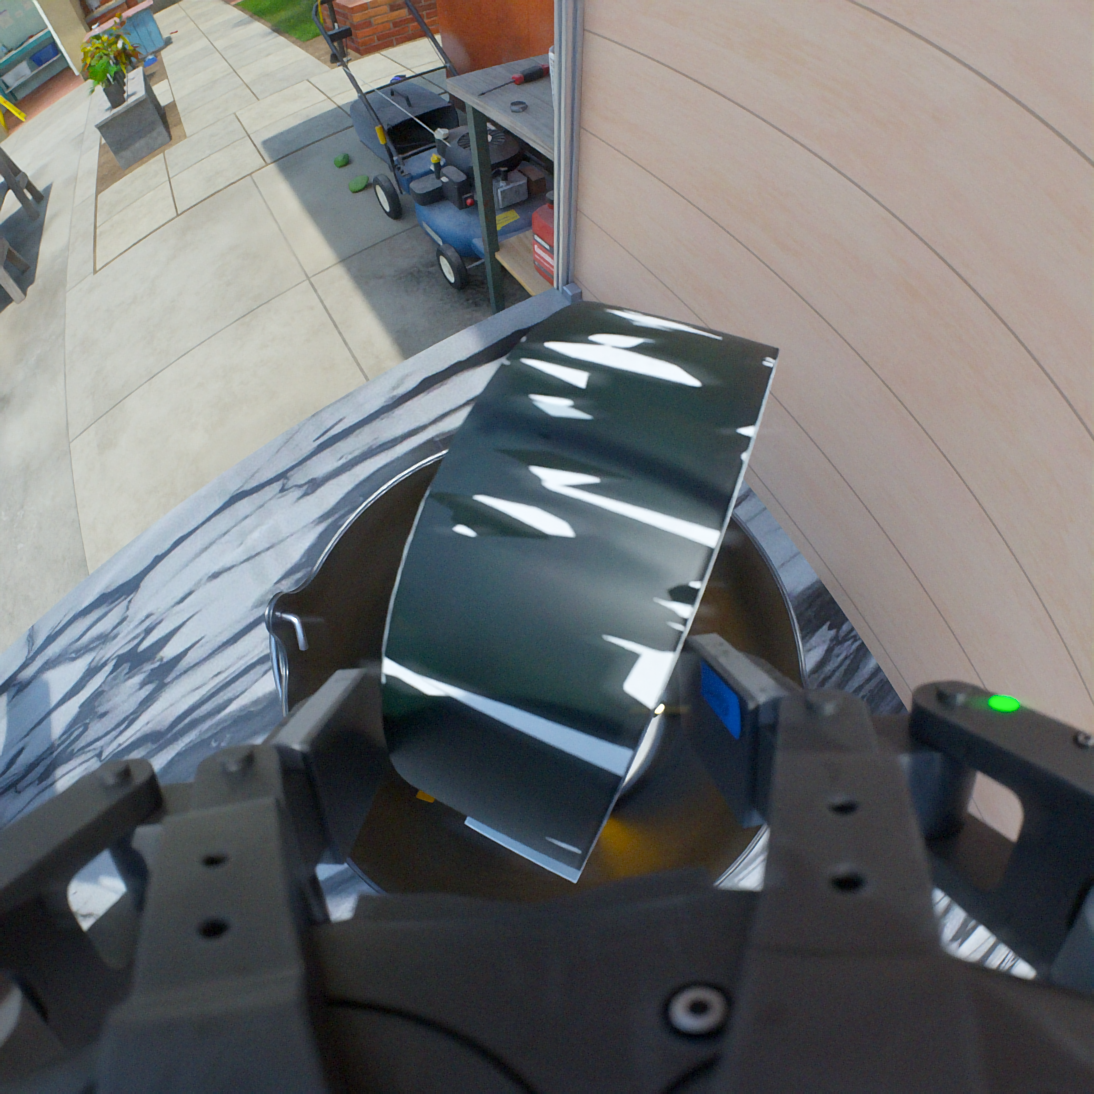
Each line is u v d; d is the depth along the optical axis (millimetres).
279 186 2045
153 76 3074
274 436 1582
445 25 1737
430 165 1727
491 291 1586
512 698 84
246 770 60
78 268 2001
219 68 2834
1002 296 215
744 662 86
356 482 606
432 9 2485
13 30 3193
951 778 54
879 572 460
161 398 1658
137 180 2247
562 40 347
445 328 1694
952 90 159
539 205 1699
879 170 236
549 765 85
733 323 460
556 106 425
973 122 162
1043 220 164
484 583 84
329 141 2163
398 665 92
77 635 551
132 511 1517
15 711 515
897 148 214
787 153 286
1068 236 156
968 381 272
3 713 513
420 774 106
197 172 2179
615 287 598
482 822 112
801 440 470
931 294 262
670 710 513
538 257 1314
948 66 150
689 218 418
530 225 1691
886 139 216
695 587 75
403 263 1806
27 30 3362
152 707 524
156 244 1980
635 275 548
